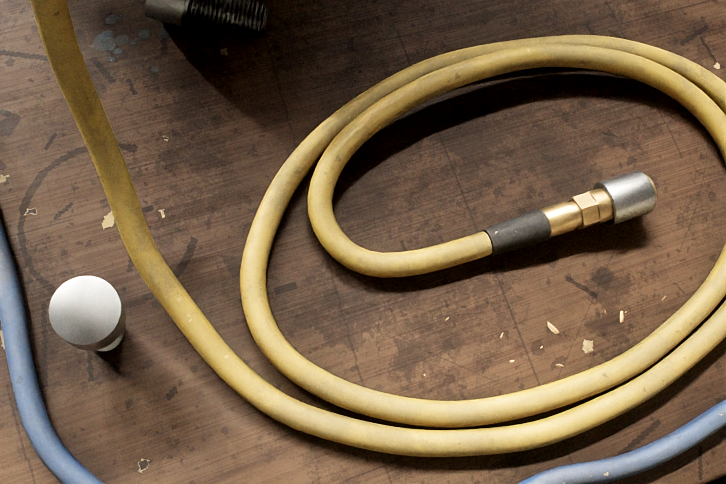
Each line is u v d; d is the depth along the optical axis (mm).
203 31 464
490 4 499
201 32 463
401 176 460
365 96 455
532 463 430
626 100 497
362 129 440
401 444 408
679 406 451
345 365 427
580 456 435
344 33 478
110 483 394
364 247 446
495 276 454
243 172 446
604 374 435
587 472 421
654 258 473
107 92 445
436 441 411
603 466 424
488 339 444
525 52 466
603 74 500
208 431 408
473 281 451
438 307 444
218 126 450
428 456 414
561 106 489
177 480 399
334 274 439
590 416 428
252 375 406
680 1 523
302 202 447
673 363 444
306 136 457
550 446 434
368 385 427
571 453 435
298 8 477
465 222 459
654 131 495
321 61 471
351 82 470
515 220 448
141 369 410
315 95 465
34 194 424
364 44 478
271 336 411
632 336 458
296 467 410
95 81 446
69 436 396
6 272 401
